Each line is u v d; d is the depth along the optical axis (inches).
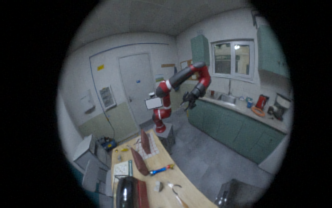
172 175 15.08
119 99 51.75
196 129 67.27
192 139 57.32
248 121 23.10
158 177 14.55
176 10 25.29
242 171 19.59
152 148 24.44
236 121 30.17
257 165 14.84
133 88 58.91
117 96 49.73
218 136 45.03
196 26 42.44
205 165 34.76
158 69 70.43
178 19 36.06
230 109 32.40
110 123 48.81
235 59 33.63
